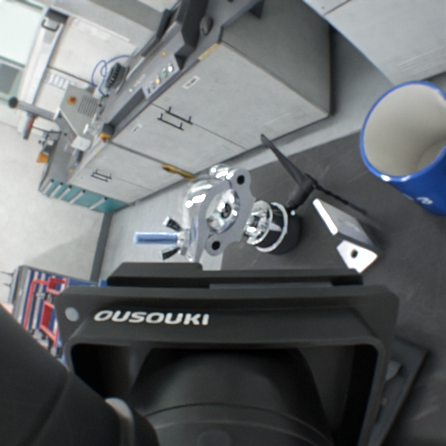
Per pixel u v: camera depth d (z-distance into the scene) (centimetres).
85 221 423.9
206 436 5.3
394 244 31.4
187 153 236.9
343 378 10.4
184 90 168.4
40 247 386.5
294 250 41.9
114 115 211.8
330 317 9.4
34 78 275.9
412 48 113.9
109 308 10.1
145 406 7.0
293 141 203.0
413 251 29.6
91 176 293.9
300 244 41.4
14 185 376.1
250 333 8.7
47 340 194.0
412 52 115.9
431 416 23.1
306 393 7.8
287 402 6.9
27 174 387.0
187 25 146.4
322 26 183.2
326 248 38.1
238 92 164.1
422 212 29.8
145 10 156.0
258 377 7.5
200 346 8.4
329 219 28.6
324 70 175.0
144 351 10.4
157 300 10.1
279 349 9.1
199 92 168.5
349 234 28.8
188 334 8.7
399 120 27.0
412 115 26.6
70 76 278.6
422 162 30.3
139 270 12.4
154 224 329.6
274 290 10.4
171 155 243.4
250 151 235.8
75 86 275.6
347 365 10.3
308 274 11.7
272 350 8.9
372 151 26.5
